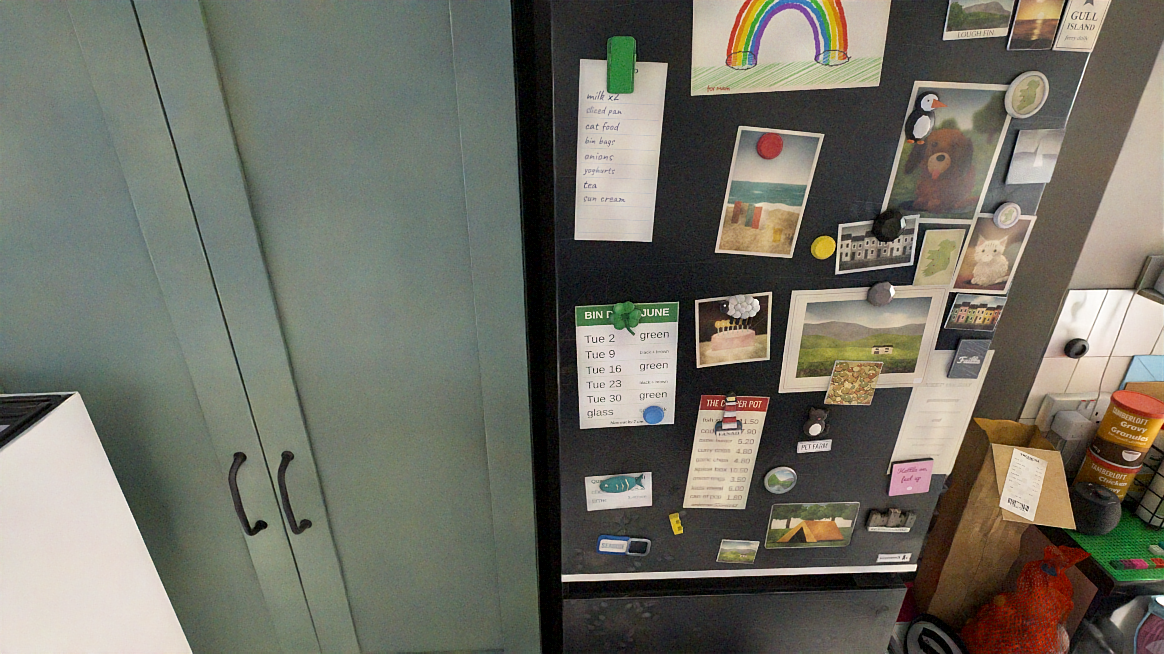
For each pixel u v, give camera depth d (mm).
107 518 862
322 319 873
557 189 680
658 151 665
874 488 899
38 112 735
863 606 1014
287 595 1105
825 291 748
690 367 791
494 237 822
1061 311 1180
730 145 666
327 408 940
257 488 994
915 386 818
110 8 683
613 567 947
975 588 1286
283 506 955
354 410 944
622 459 853
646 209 693
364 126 759
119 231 803
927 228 720
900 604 1016
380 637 1178
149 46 702
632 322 750
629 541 918
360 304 865
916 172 689
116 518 880
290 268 837
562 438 833
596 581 1013
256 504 1008
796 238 718
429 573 1107
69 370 891
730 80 635
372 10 702
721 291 745
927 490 894
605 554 934
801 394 818
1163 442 1213
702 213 699
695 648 1043
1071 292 1161
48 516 760
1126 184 1078
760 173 681
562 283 730
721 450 854
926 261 734
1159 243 1132
